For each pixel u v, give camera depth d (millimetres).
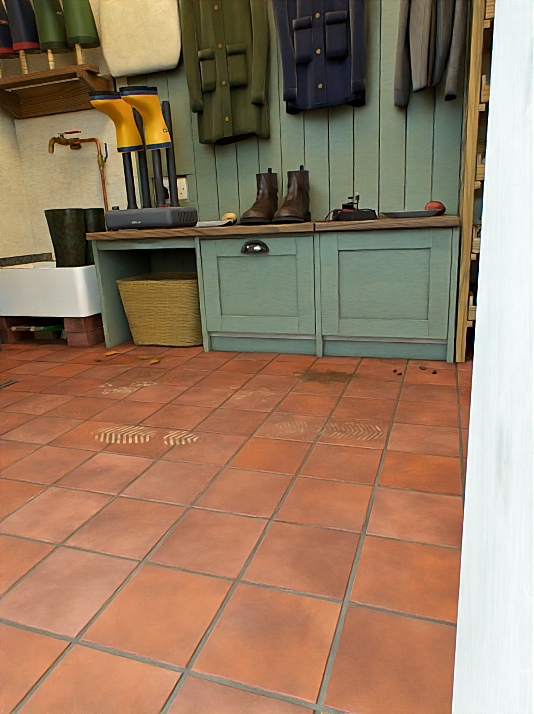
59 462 1089
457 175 1825
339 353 1790
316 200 2009
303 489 934
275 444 1123
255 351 1894
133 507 902
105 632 629
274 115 1976
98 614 661
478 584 185
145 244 1896
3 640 624
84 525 859
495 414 154
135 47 2011
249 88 1893
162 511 886
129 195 1991
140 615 653
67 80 2238
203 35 1889
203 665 576
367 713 511
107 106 1811
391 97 1828
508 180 147
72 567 752
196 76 1924
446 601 652
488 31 1421
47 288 2056
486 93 1431
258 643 602
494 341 166
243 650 593
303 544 778
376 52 1805
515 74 141
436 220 1519
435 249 1569
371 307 1688
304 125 1950
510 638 108
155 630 628
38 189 2436
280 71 1926
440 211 1746
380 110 1850
